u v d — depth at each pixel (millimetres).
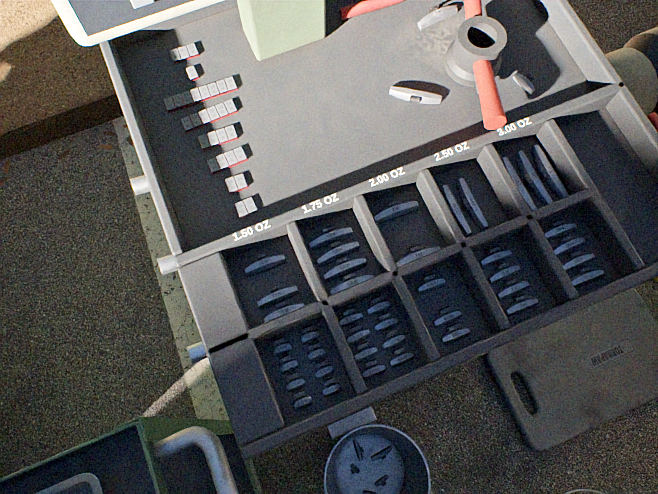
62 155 1583
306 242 625
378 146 663
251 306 602
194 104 682
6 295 1456
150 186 609
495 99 617
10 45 1585
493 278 604
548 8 706
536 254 600
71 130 1591
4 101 1527
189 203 641
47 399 1373
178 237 591
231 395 538
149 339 1418
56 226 1516
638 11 1732
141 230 1511
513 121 672
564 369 1358
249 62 701
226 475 593
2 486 616
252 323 596
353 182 648
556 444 1306
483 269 614
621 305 1407
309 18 662
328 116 676
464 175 650
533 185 636
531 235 594
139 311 1441
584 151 659
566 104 638
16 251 1494
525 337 1383
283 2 620
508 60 700
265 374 545
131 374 1391
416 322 560
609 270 613
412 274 588
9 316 1439
